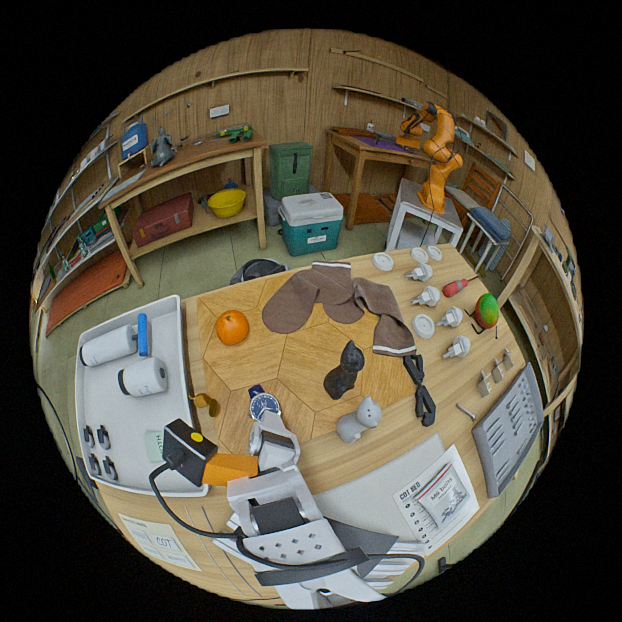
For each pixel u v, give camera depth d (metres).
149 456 0.271
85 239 1.085
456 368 0.402
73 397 0.853
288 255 1.638
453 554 0.408
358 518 0.255
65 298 1.249
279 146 1.414
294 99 1.224
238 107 1.147
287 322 0.440
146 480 0.246
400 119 1.518
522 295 1.320
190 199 1.388
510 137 0.645
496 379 0.376
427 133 1.670
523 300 1.306
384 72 0.980
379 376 0.391
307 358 0.405
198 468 0.136
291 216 1.368
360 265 0.541
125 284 1.407
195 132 1.183
